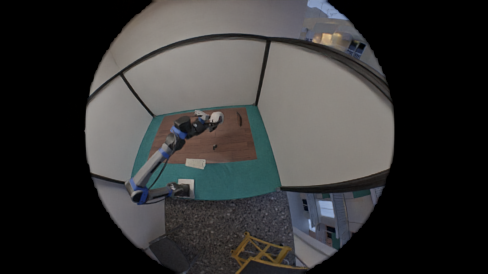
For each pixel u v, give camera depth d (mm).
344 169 149
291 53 318
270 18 341
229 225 818
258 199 1054
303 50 241
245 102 1025
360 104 100
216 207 965
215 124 468
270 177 596
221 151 707
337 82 156
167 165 594
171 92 731
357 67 71
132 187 138
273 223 823
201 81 719
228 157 680
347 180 130
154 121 874
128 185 136
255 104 1032
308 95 297
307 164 327
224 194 519
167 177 537
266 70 652
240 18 351
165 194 293
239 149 724
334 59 135
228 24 385
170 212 800
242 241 613
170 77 599
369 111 78
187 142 736
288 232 703
